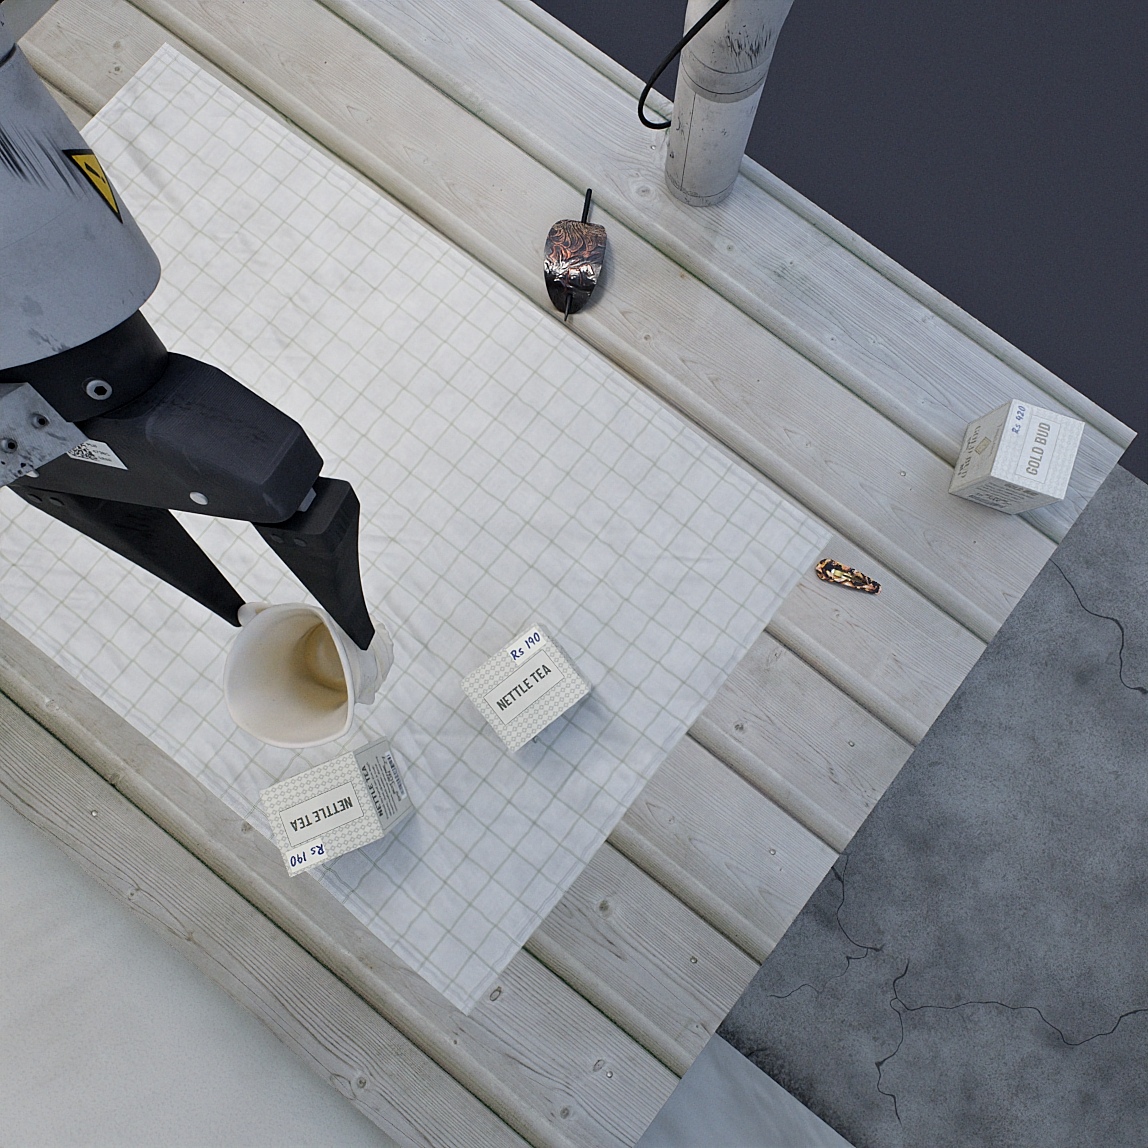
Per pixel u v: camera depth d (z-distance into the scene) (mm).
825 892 1417
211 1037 609
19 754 647
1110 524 1513
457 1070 616
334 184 717
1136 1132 1364
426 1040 619
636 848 640
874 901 1416
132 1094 521
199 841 639
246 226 711
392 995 624
